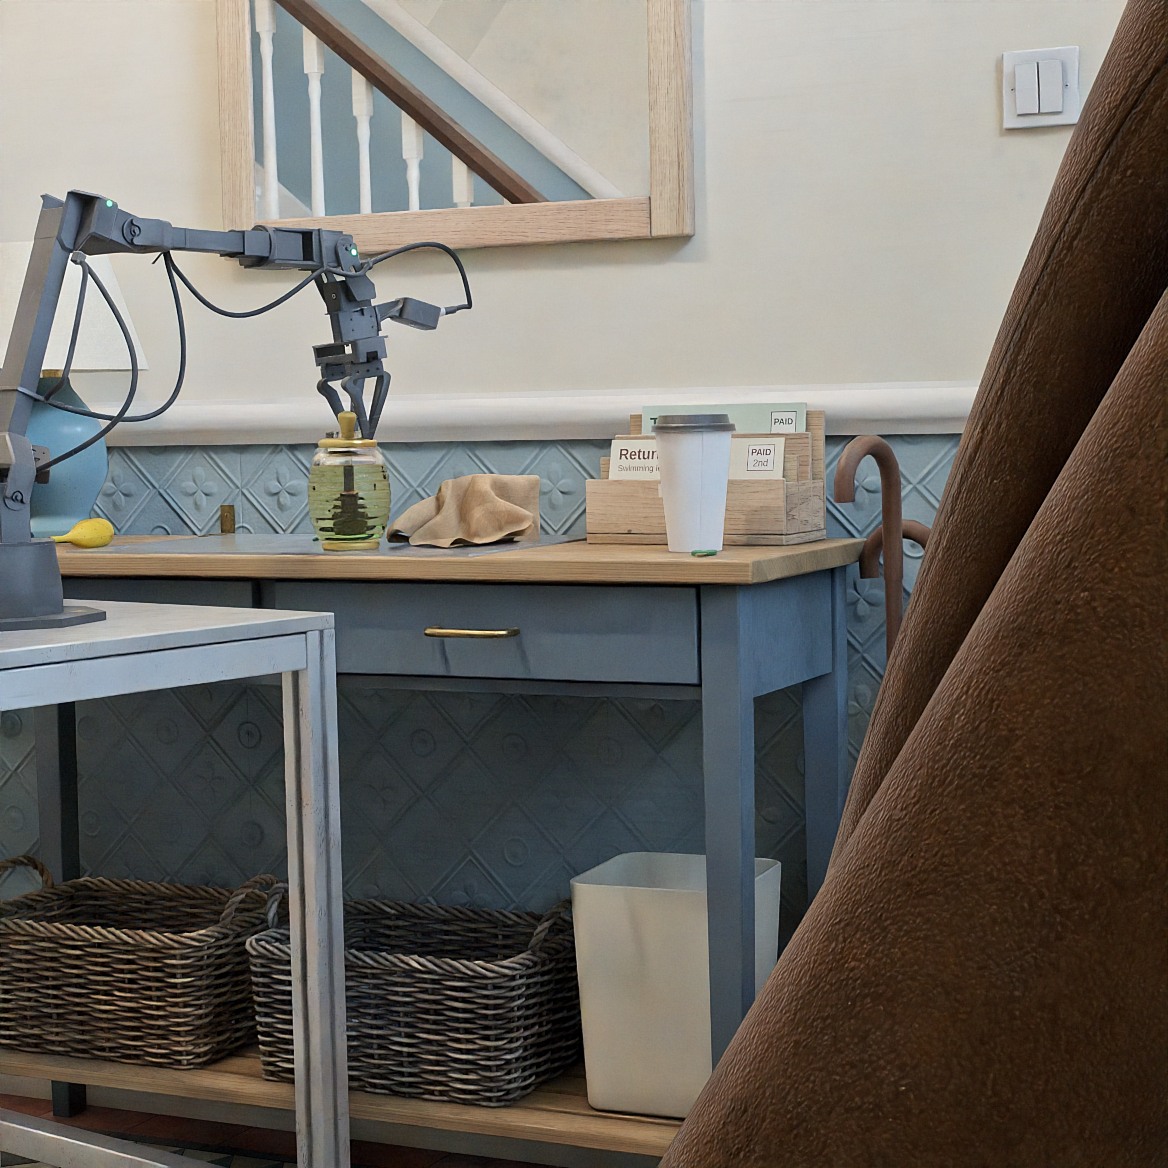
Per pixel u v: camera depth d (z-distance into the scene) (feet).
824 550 8.467
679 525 8.298
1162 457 1.418
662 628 8.033
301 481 10.075
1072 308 1.606
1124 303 1.597
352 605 8.548
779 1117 1.495
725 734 7.972
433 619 8.410
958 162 8.752
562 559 8.111
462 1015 8.648
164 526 10.395
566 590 8.176
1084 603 1.431
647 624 8.055
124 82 10.300
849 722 9.107
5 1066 9.454
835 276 8.990
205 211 10.175
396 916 9.728
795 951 1.531
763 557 7.935
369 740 10.033
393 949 9.716
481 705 9.789
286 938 9.827
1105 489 1.437
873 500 8.995
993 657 1.466
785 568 8.102
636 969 8.453
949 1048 1.449
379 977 8.817
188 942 9.162
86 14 10.357
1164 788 1.420
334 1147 7.957
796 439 8.763
